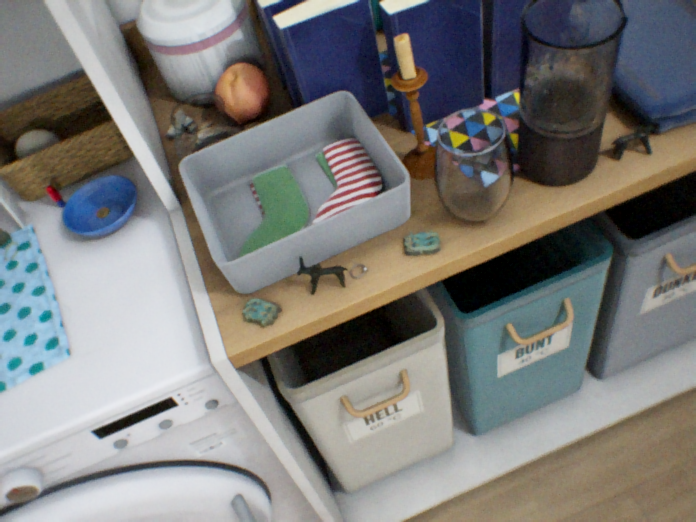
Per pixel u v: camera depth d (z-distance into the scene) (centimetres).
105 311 86.8
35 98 105.7
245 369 86.3
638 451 146.3
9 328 87.7
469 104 90.2
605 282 116.8
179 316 84.0
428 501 141.8
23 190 100.5
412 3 76.9
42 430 77.9
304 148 91.4
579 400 148.5
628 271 116.7
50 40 106.9
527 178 82.0
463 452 146.6
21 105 105.5
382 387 115.0
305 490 107.5
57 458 82.2
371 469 139.6
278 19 80.7
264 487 111.3
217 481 96.8
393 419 125.8
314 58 83.9
